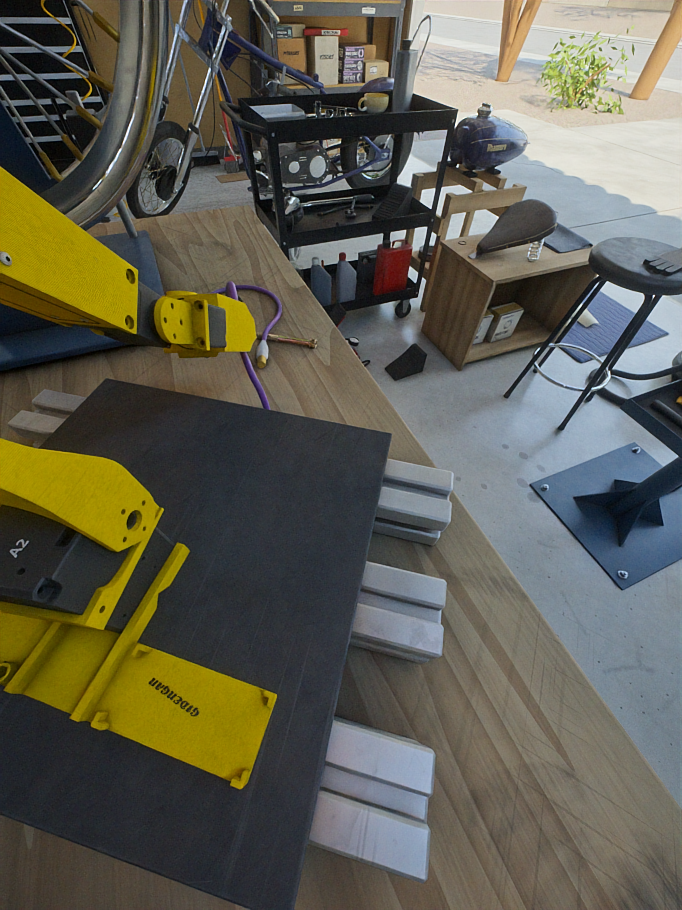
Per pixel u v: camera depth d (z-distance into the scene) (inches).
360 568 7.04
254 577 6.89
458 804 6.38
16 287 3.47
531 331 71.60
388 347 71.21
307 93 119.93
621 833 6.20
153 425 9.15
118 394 9.80
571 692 7.43
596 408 62.10
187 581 6.81
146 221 21.09
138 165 12.13
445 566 8.98
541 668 7.68
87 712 5.39
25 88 10.68
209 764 5.15
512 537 47.22
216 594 6.68
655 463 54.74
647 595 43.06
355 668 7.61
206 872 4.61
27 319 13.06
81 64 100.76
